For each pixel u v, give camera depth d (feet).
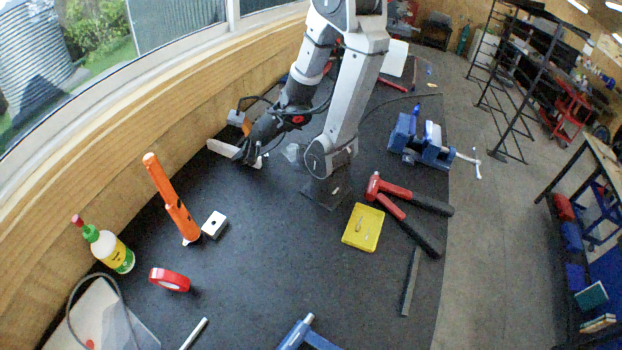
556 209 4.432
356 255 1.459
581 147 3.676
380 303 1.231
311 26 1.019
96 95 1.177
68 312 0.878
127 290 1.127
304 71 1.239
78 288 1.033
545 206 5.391
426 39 15.702
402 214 1.625
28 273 0.668
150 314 1.058
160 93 1.428
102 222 1.269
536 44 5.849
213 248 1.429
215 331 1.062
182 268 1.303
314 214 1.670
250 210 1.660
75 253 1.062
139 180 1.535
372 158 2.111
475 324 3.301
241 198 1.728
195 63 1.684
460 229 4.926
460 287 3.911
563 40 10.164
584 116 11.121
